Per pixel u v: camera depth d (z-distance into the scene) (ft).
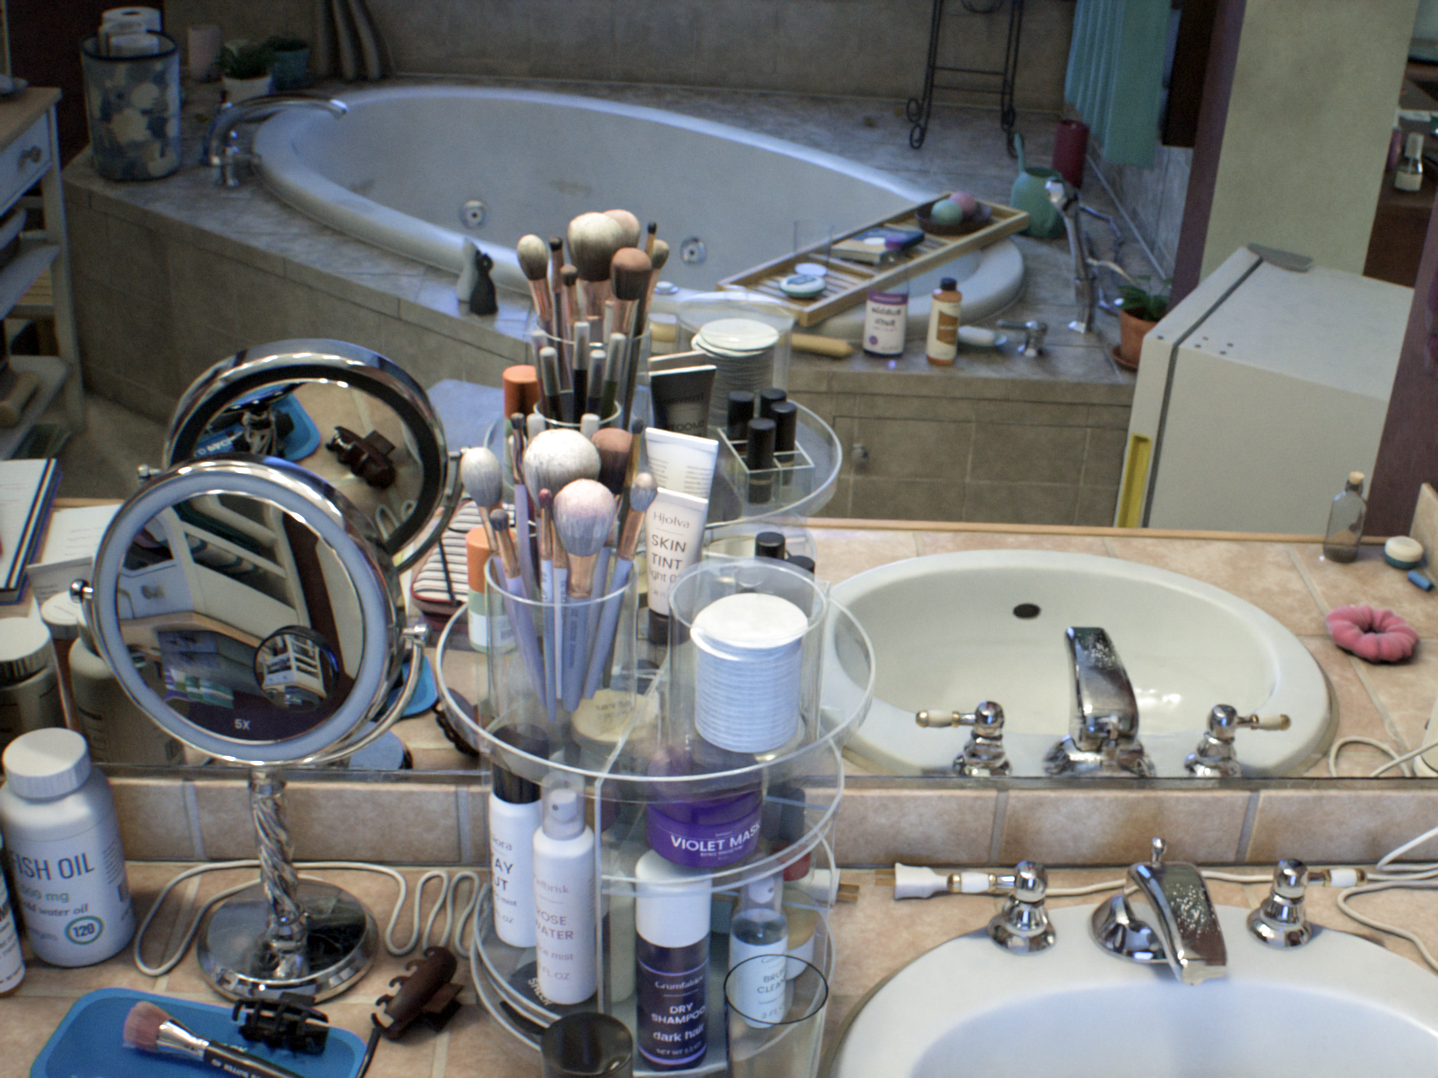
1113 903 4.549
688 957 3.750
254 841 4.393
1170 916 4.260
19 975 3.902
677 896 3.654
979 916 4.656
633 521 3.420
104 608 3.653
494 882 3.928
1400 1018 4.449
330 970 4.051
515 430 3.445
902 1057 4.103
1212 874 4.908
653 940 3.716
